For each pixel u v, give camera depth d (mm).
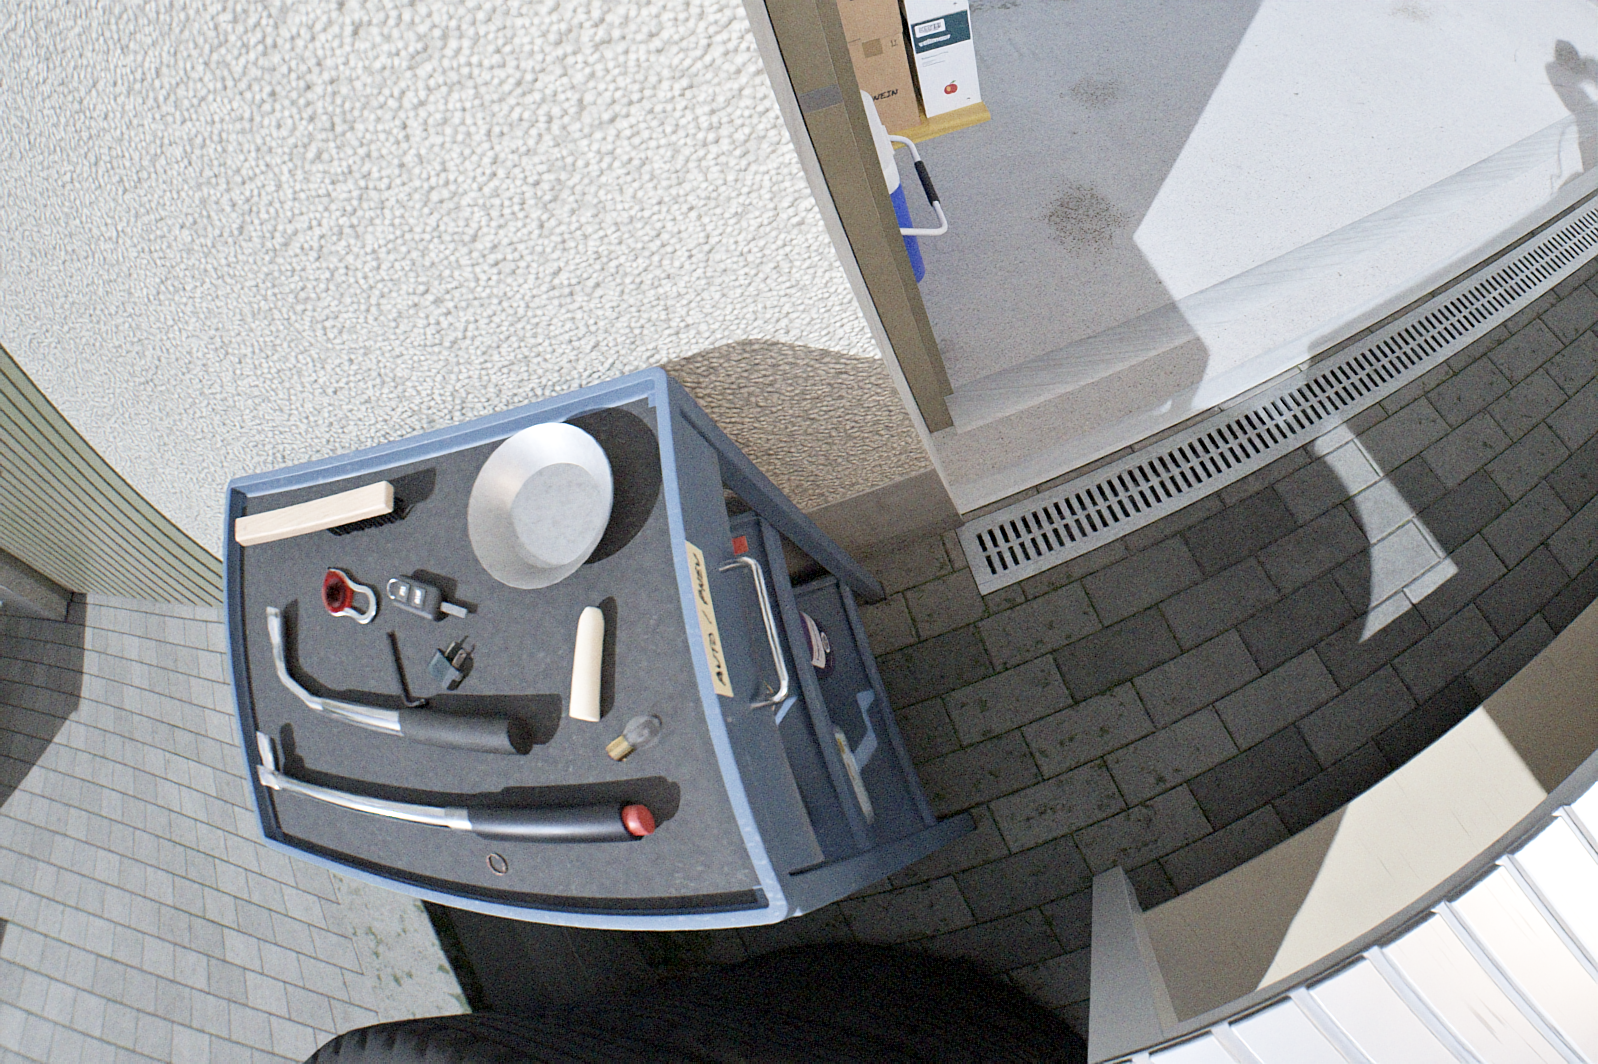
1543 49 2307
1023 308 1562
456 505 443
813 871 313
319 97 330
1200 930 535
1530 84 2153
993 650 1023
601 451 474
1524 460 1230
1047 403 1386
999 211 1780
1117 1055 161
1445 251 1650
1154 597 1092
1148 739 907
